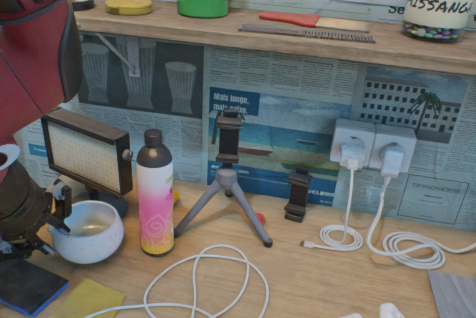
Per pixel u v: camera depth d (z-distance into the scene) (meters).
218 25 0.597
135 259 0.699
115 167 0.700
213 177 0.885
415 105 0.719
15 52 0.387
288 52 0.560
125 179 0.715
